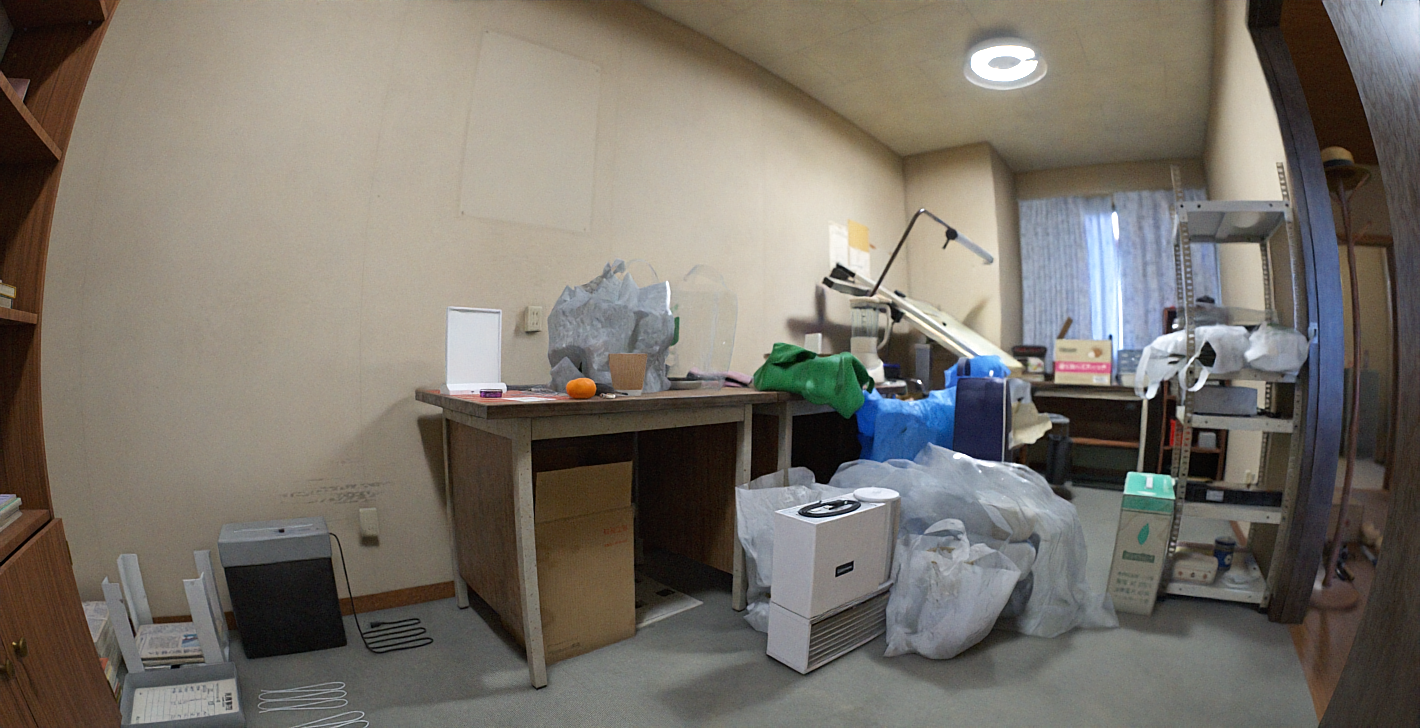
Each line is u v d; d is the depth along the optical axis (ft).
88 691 1.330
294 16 3.637
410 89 4.716
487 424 4.093
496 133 5.486
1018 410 7.144
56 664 1.076
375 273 4.710
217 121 3.333
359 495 4.658
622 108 6.657
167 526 3.219
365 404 4.706
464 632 4.570
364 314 4.661
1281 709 1.898
